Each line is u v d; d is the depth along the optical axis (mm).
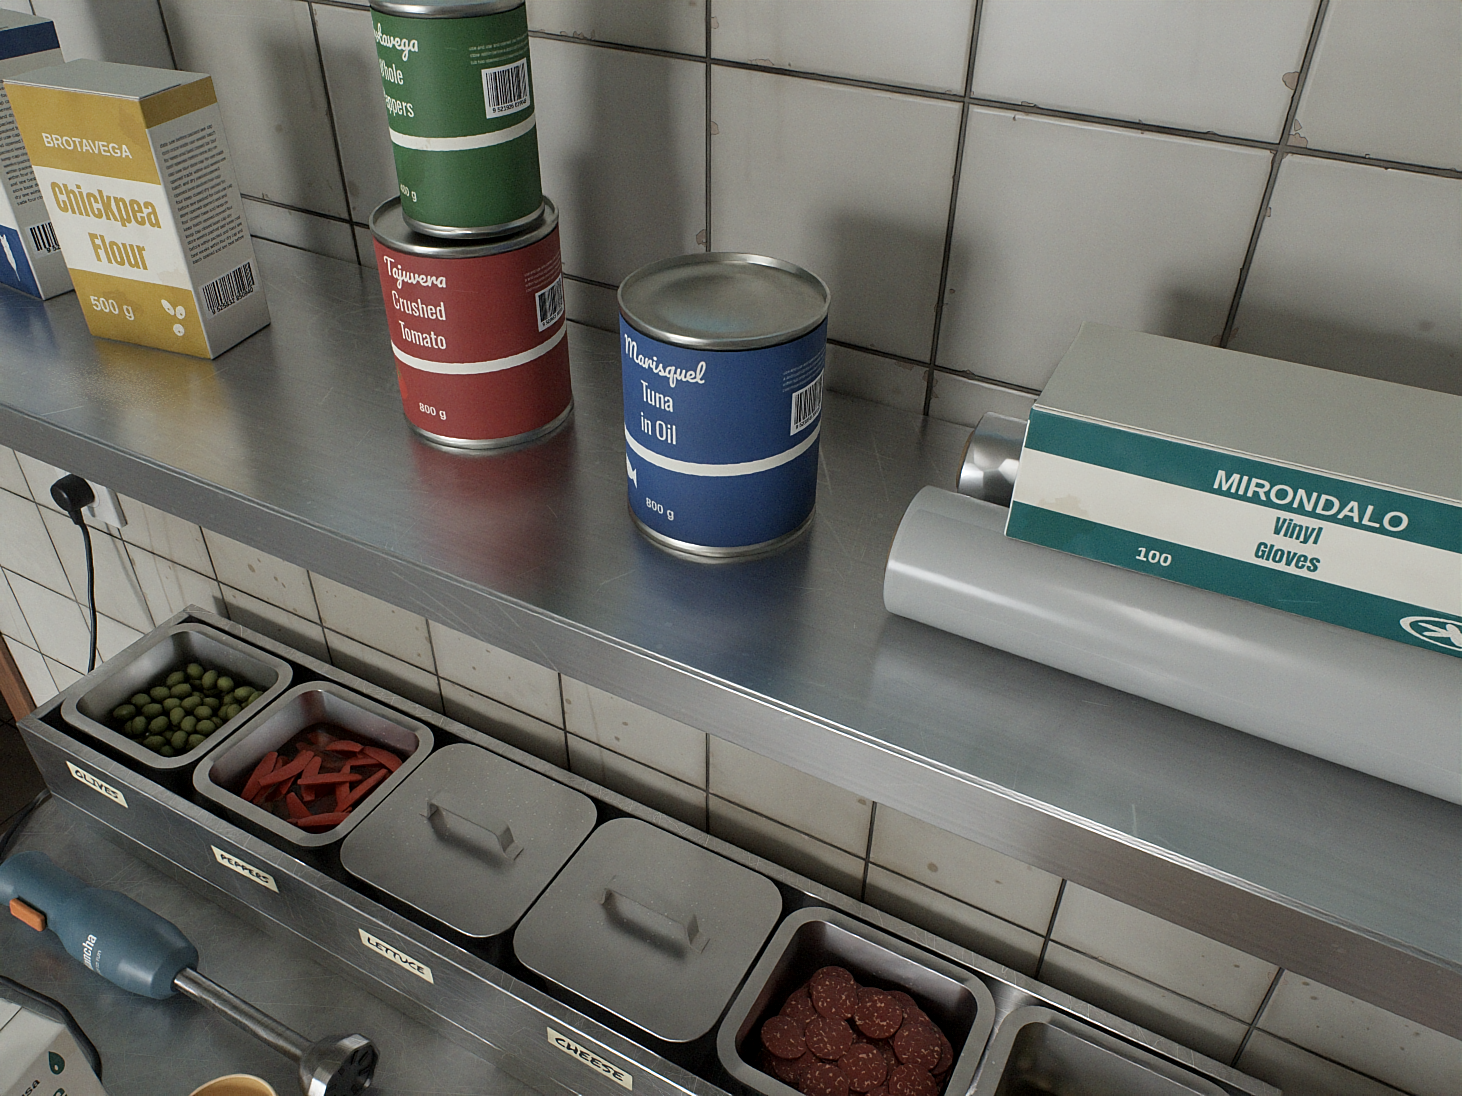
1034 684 495
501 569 555
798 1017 872
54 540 1360
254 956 1026
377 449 642
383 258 596
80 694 1099
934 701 486
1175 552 448
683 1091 801
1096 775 453
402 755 1092
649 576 553
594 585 546
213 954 1027
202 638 1173
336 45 757
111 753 1102
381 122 773
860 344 682
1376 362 549
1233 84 517
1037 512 466
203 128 677
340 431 658
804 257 670
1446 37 471
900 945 889
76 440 657
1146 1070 811
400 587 575
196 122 671
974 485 567
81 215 693
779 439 535
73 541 1337
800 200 652
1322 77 499
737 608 534
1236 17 503
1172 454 430
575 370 721
